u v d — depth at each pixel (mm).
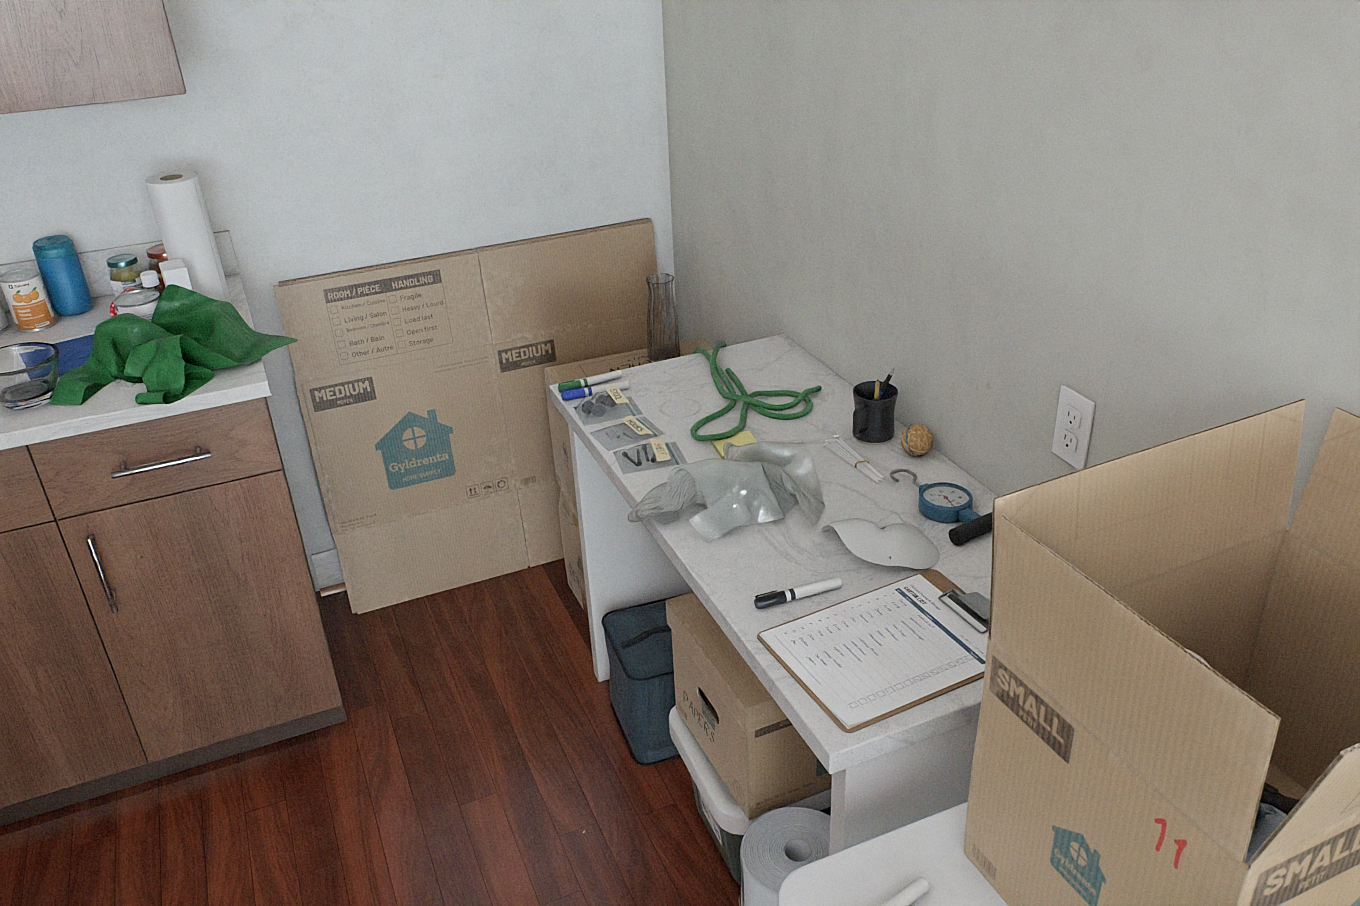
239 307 2403
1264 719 828
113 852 2307
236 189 2517
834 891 1263
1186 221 1384
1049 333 1668
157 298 2250
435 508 2940
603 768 2444
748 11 2307
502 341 2859
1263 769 844
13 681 2175
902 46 1843
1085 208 1539
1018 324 1730
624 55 2726
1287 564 1296
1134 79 1409
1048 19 1523
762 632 1589
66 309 2381
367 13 2462
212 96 2416
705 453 2048
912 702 1458
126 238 2474
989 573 1697
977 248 1781
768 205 2426
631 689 2347
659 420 2166
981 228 1760
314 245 2638
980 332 1825
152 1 2012
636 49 2731
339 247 2663
